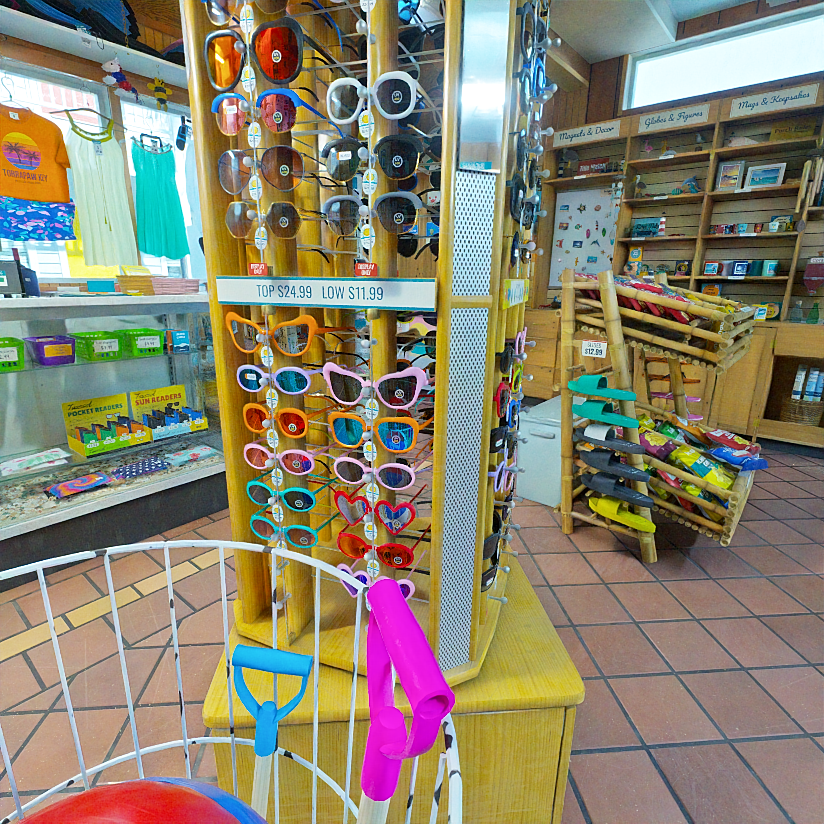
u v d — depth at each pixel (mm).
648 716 1196
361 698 759
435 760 799
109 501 1826
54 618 1514
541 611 963
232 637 884
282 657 503
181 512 2068
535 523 2135
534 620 938
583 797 1007
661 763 1080
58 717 1174
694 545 1973
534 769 823
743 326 1802
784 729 1166
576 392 1784
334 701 753
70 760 1071
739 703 1236
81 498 1800
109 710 1195
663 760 1087
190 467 2088
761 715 1203
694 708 1220
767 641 1451
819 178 2706
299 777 784
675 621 1534
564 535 2038
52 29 2505
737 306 1939
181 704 545
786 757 1097
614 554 1901
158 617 1521
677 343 1680
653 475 1869
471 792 825
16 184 2676
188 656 1367
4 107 2593
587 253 3908
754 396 3056
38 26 2476
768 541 2010
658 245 3586
